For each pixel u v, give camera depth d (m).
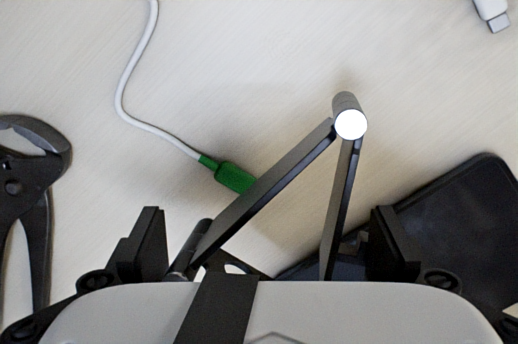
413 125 0.221
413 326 0.100
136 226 0.163
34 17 0.222
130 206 0.248
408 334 0.098
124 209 0.249
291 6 0.210
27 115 0.238
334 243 0.155
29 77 0.232
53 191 0.250
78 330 0.100
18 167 0.236
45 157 0.233
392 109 0.220
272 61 0.218
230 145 0.233
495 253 0.228
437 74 0.213
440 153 0.224
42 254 0.254
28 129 0.225
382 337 0.097
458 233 0.227
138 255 0.149
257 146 0.232
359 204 0.236
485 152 0.222
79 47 0.225
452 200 0.222
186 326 0.096
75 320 0.103
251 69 0.220
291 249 0.247
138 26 0.219
